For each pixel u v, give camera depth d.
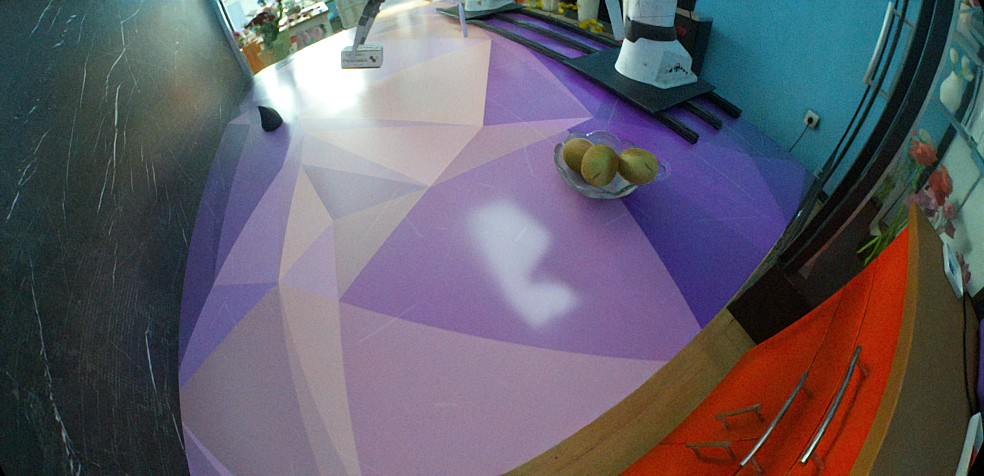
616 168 0.392
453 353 0.335
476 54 0.839
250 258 0.456
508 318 0.354
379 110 0.692
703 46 1.430
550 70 0.725
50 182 0.121
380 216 0.476
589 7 1.763
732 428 0.420
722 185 0.437
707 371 0.873
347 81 0.855
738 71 1.441
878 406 0.099
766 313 0.773
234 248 0.476
